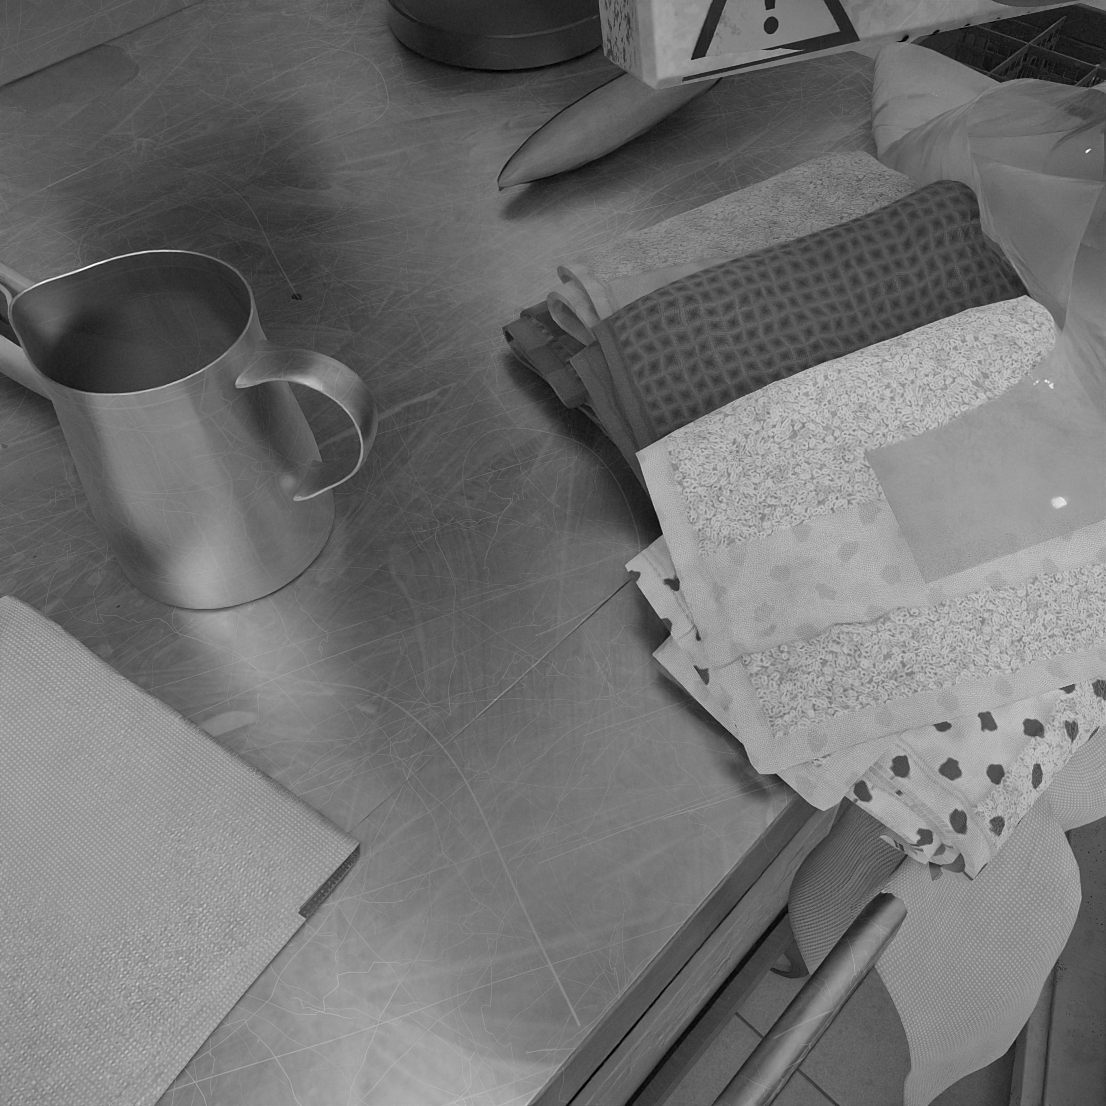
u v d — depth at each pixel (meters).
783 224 0.519
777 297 0.456
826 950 0.505
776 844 0.412
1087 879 1.134
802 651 0.391
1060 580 0.415
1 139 0.677
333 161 0.654
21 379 0.512
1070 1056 1.031
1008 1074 1.160
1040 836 0.418
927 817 0.379
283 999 0.353
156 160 0.659
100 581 0.461
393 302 0.571
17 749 0.400
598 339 0.454
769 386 0.423
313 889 0.368
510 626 0.441
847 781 0.377
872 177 0.536
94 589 0.459
